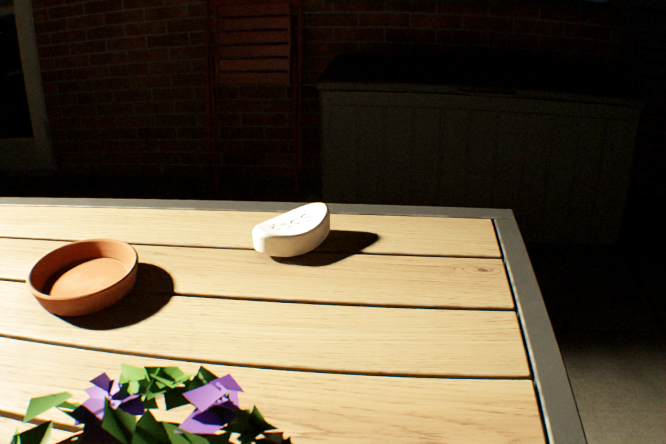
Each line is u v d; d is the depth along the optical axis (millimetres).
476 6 2247
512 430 370
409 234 633
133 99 2651
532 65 2193
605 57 2247
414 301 518
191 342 470
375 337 473
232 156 2717
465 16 2274
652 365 1449
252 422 226
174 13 2434
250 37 2352
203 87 2579
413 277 554
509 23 2256
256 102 2579
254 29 2426
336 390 415
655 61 2210
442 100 1910
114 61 2574
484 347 455
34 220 690
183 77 2569
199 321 497
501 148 1950
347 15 2345
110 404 198
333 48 2419
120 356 450
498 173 1992
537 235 2080
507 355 444
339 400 406
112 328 486
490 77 1957
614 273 1897
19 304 517
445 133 1957
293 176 2720
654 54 2115
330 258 591
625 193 1951
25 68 2684
